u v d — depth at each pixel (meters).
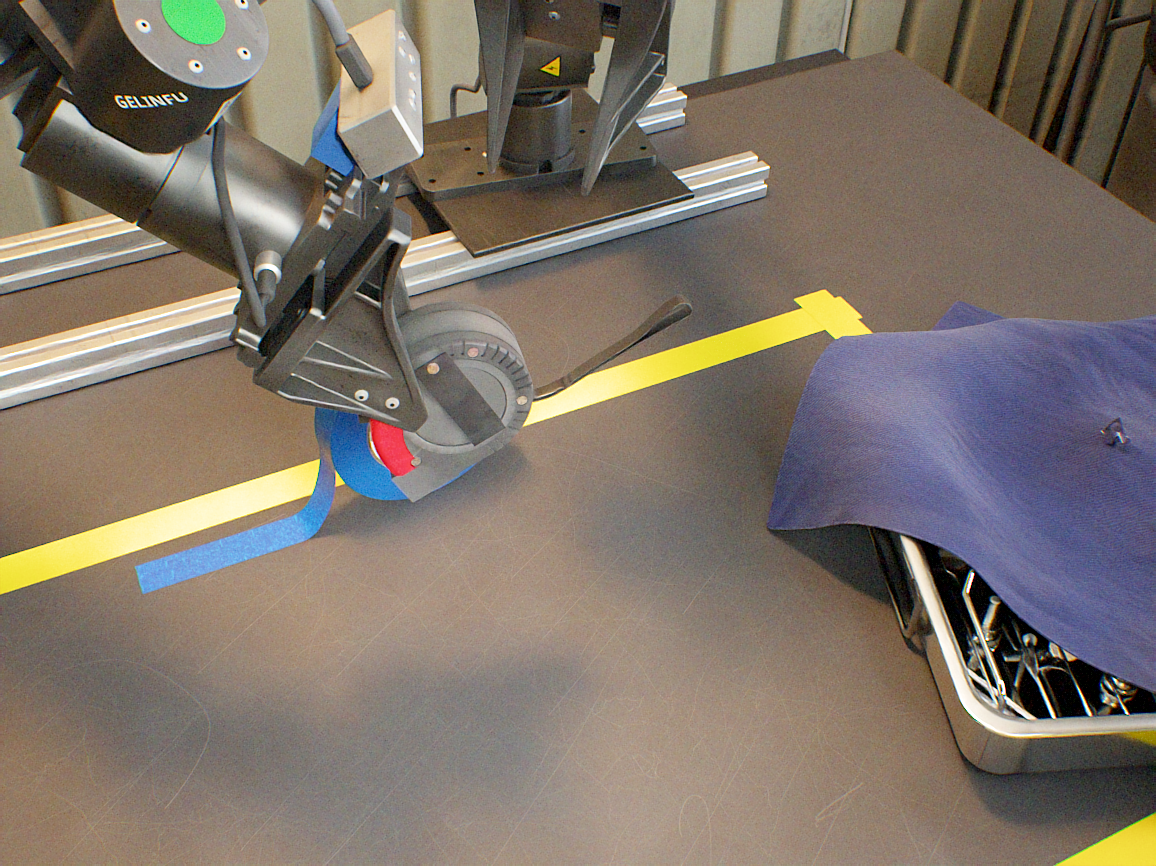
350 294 0.557
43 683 0.755
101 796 0.703
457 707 0.749
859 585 0.822
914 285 1.057
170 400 0.936
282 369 0.578
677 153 1.200
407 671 0.766
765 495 0.879
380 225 0.554
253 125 1.625
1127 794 0.717
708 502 0.873
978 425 0.868
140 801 0.701
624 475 0.890
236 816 0.695
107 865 0.674
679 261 1.075
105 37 0.471
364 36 0.563
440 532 0.848
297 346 0.571
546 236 1.038
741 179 1.122
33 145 0.527
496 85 0.662
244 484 0.876
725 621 0.799
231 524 0.849
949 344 0.897
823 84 1.302
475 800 0.705
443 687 0.759
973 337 0.902
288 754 0.724
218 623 0.790
